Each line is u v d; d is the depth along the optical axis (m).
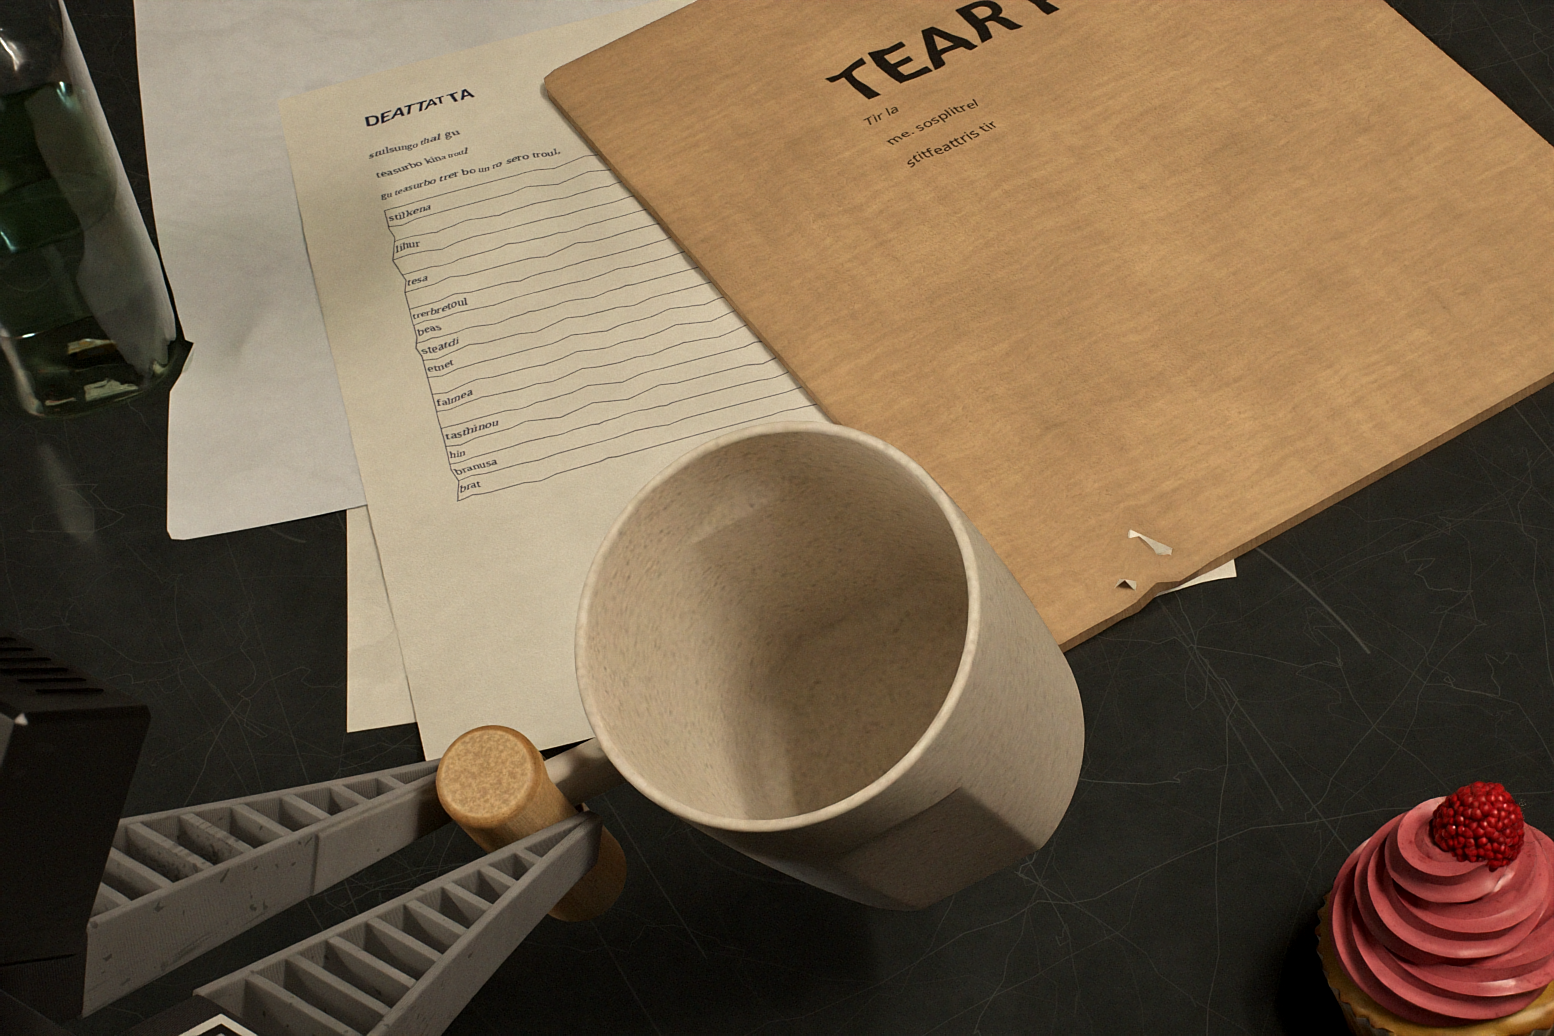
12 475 1.082
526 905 0.774
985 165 1.114
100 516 1.068
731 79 1.151
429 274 1.114
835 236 1.100
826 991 0.933
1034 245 1.087
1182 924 0.934
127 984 0.743
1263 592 1.002
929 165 1.115
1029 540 1.016
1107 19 1.151
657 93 1.151
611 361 1.082
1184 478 1.024
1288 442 1.030
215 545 1.055
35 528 1.068
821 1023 0.927
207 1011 0.708
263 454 1.076
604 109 1.148
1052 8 1.158
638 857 0.967
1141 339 1.061
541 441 1.064
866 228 1.101
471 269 1.114
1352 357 1.048
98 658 1.032
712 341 1.083
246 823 0.777
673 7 1.182
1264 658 0.987
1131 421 1.040
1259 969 0.923
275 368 1.098
